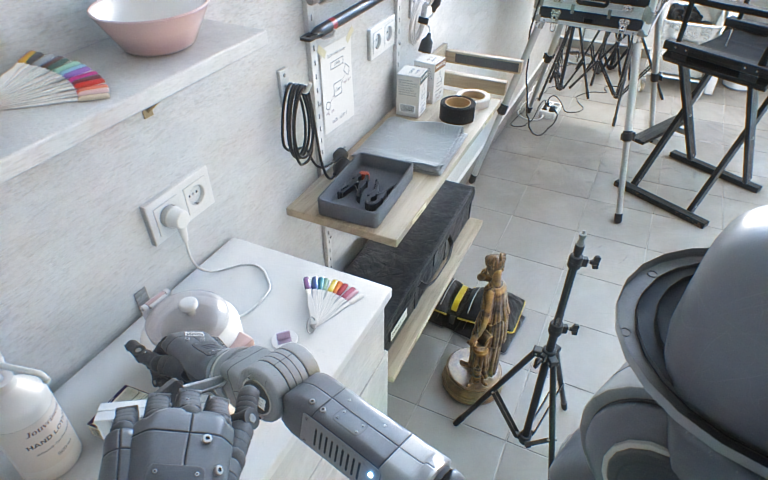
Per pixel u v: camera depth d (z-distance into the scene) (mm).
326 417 547
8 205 712
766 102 2519
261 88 1117
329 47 1305
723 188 2888
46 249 779
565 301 1322
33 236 755
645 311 250
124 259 913
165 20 671
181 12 778
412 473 505
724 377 192
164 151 927
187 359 676
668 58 2440
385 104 1700
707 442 199
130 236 911
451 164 1458
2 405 650
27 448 683
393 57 1653
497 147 3217
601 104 3670
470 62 1990
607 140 3285
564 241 2532
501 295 1632
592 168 3035
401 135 1566
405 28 1683
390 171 1411
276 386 573
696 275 218
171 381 568
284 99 1165
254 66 1079
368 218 1219
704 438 200
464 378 1838
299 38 1191
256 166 1172
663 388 219
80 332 873
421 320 1672
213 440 366
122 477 336
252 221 1215
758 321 188
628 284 266
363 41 1459
